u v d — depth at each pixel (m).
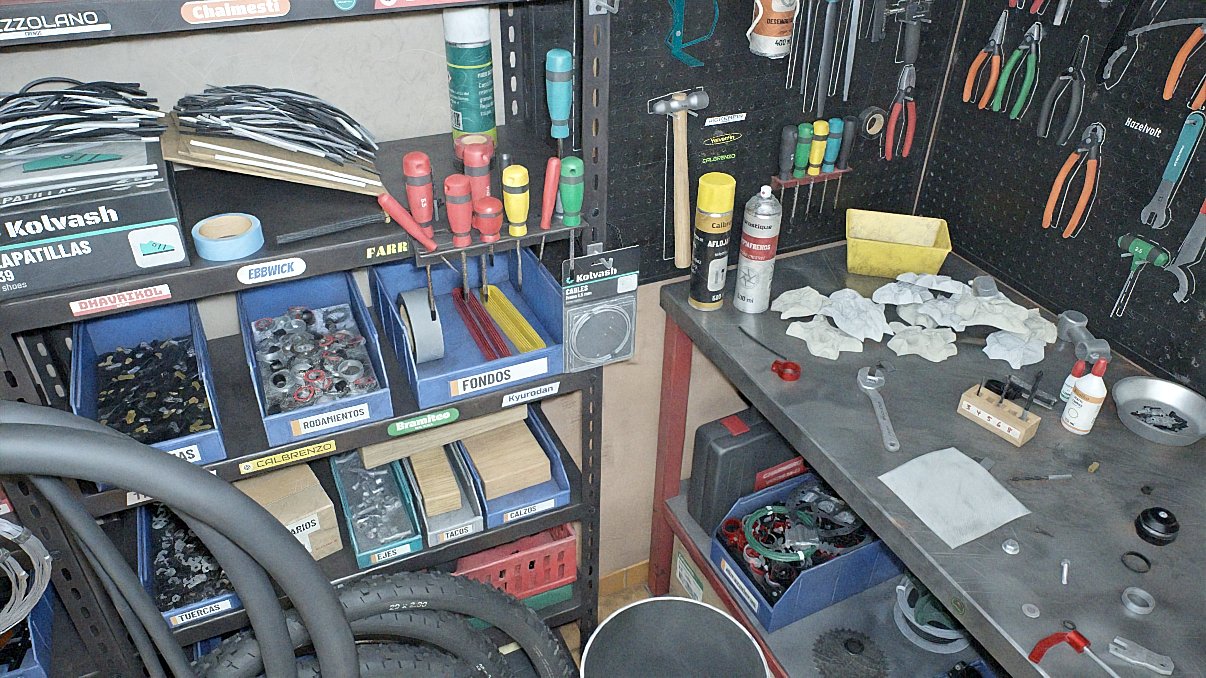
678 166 1.510
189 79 1.152
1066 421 1.328
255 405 1.219
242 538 0.829
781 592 1.623
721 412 1.980
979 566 1.103
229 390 1.246
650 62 1.415
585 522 1.485
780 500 1.808
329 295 1.381
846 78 1.555
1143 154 1.375
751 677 1.571
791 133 1.577
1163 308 1.402
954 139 1.723
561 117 1.035
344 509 1.336
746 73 1.505
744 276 1.559
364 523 1.375
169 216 0.945
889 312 1.605
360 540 1.366
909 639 1.646
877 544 1.663
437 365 1.299
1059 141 1.492
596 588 1.596
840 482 1.259
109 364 1.246
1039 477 1.235
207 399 1.181
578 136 1.430
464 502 1.451
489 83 1.228
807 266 1.744
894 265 1.686
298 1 0.875
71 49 1.079
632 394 1.827
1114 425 1.343
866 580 1.720
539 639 1.462
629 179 1.517
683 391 1.782
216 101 1.064
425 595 1.328
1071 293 1.555
